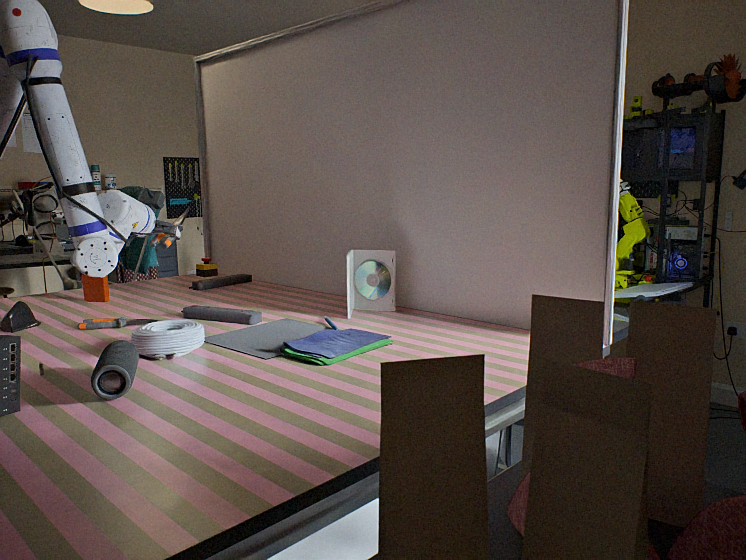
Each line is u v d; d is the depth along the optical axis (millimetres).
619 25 1320
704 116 3068
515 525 734
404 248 1872
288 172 2238
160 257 4951
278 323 1690
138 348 1373
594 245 1437
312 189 2152
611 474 487
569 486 514
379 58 1849
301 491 770
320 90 2058
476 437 553
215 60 2493
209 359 1360
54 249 3624
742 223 3268
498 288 1644
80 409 1065
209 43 5021
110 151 5031
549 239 1518
